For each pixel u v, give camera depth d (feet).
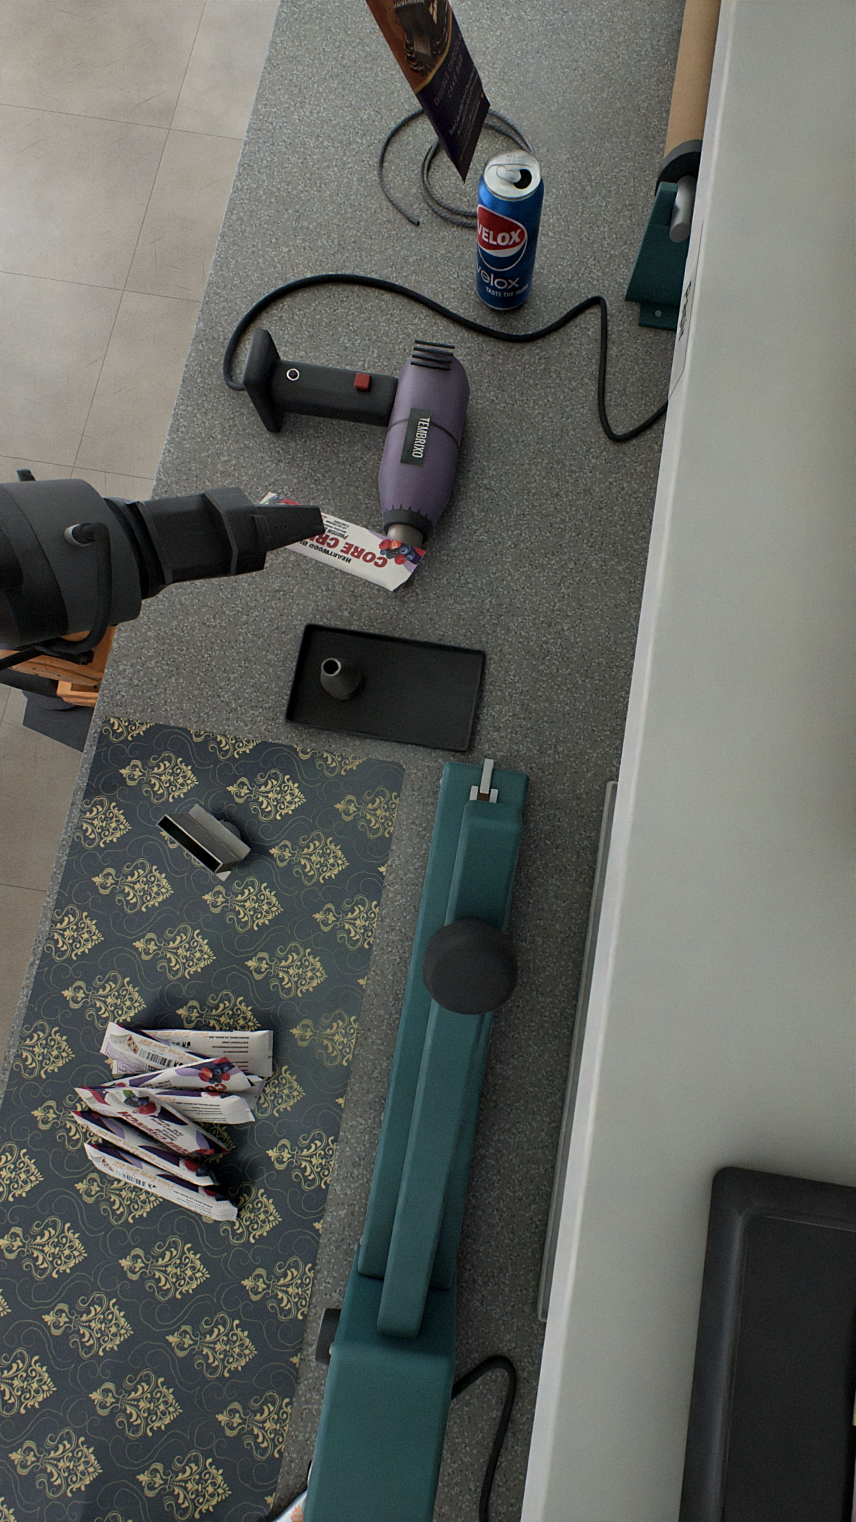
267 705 1.858
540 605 1.913
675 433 0.687
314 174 2.131
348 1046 1.717
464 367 2.030
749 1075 0.582
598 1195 0.566
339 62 2.200
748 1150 0.573
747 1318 0.544
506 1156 1.683
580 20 2.238
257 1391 1.593
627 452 1.992
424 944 1.567
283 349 2.032
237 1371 1.598
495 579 1.924
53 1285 1.623
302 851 1.793
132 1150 1.564
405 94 2.183
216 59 5.768
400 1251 1.224
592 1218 0.563
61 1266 1.627
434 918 1.576
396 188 2.126
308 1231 1.648
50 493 0.985
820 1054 0.586
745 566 0.657
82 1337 1.606
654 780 0.622
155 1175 1.573
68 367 5.290
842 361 0.693
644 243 1.856
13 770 4.784
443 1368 1.268
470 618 1.905
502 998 0.864
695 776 0.623
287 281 2.069
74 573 0.989
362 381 1.787
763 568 0.656
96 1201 1.653
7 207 5.512
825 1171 0.571
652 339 2.052
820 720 0.633
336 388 1.812
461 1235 1.654
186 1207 1.608
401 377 1.801
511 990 0.862
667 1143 0.573
